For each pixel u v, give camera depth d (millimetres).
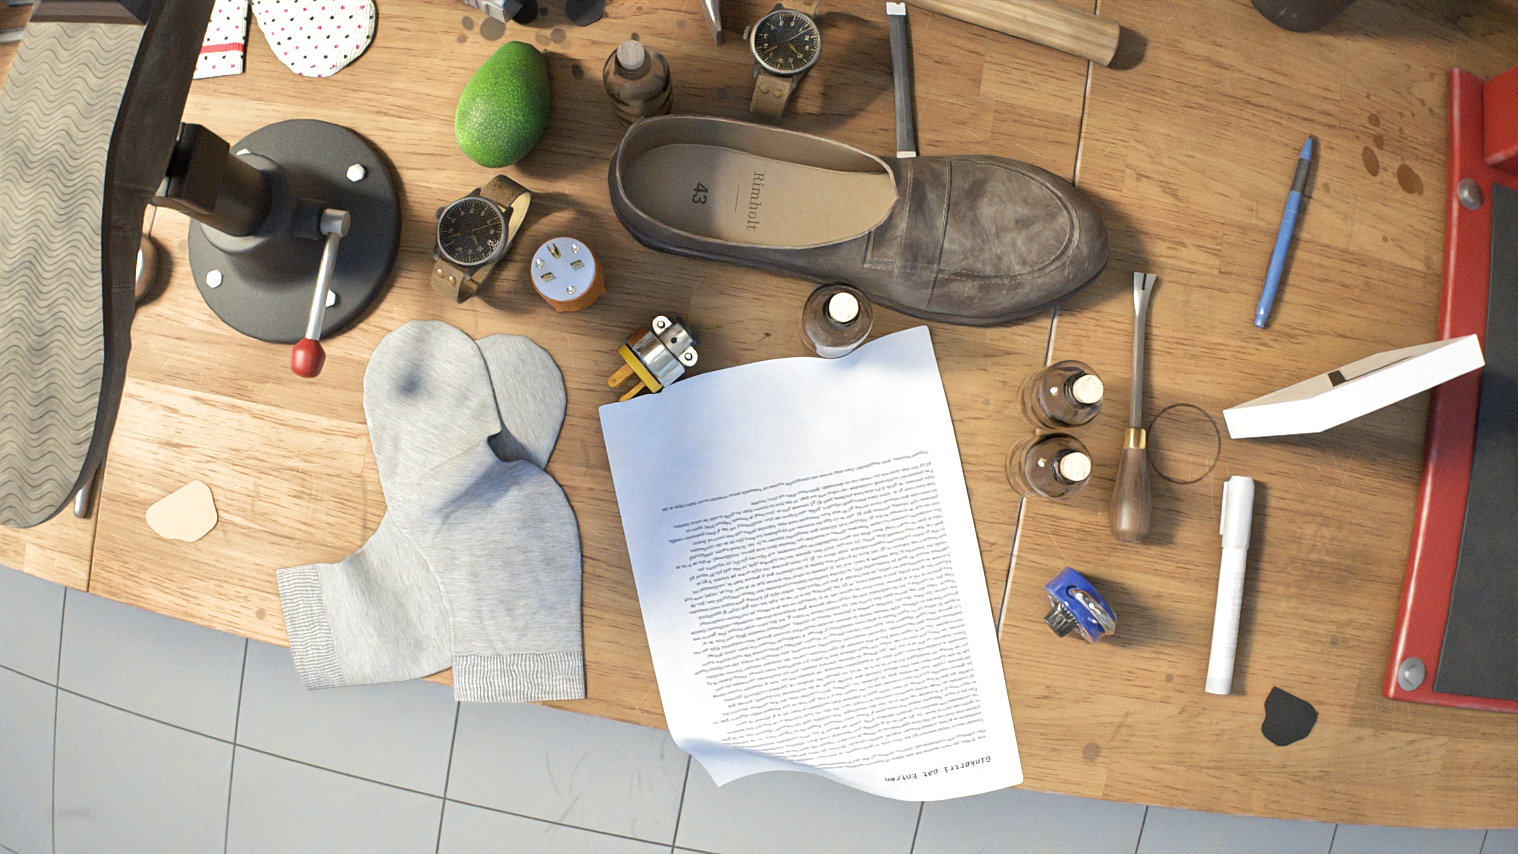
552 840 1618
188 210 575
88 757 1618
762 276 741
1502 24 751
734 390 737
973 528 734
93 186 434
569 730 1623
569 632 730
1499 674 713
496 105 684
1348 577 736
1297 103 747
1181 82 747
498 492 728
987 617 733
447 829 1618
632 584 734
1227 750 731
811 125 745
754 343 740
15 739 1618
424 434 732
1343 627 734
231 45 740
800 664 732
